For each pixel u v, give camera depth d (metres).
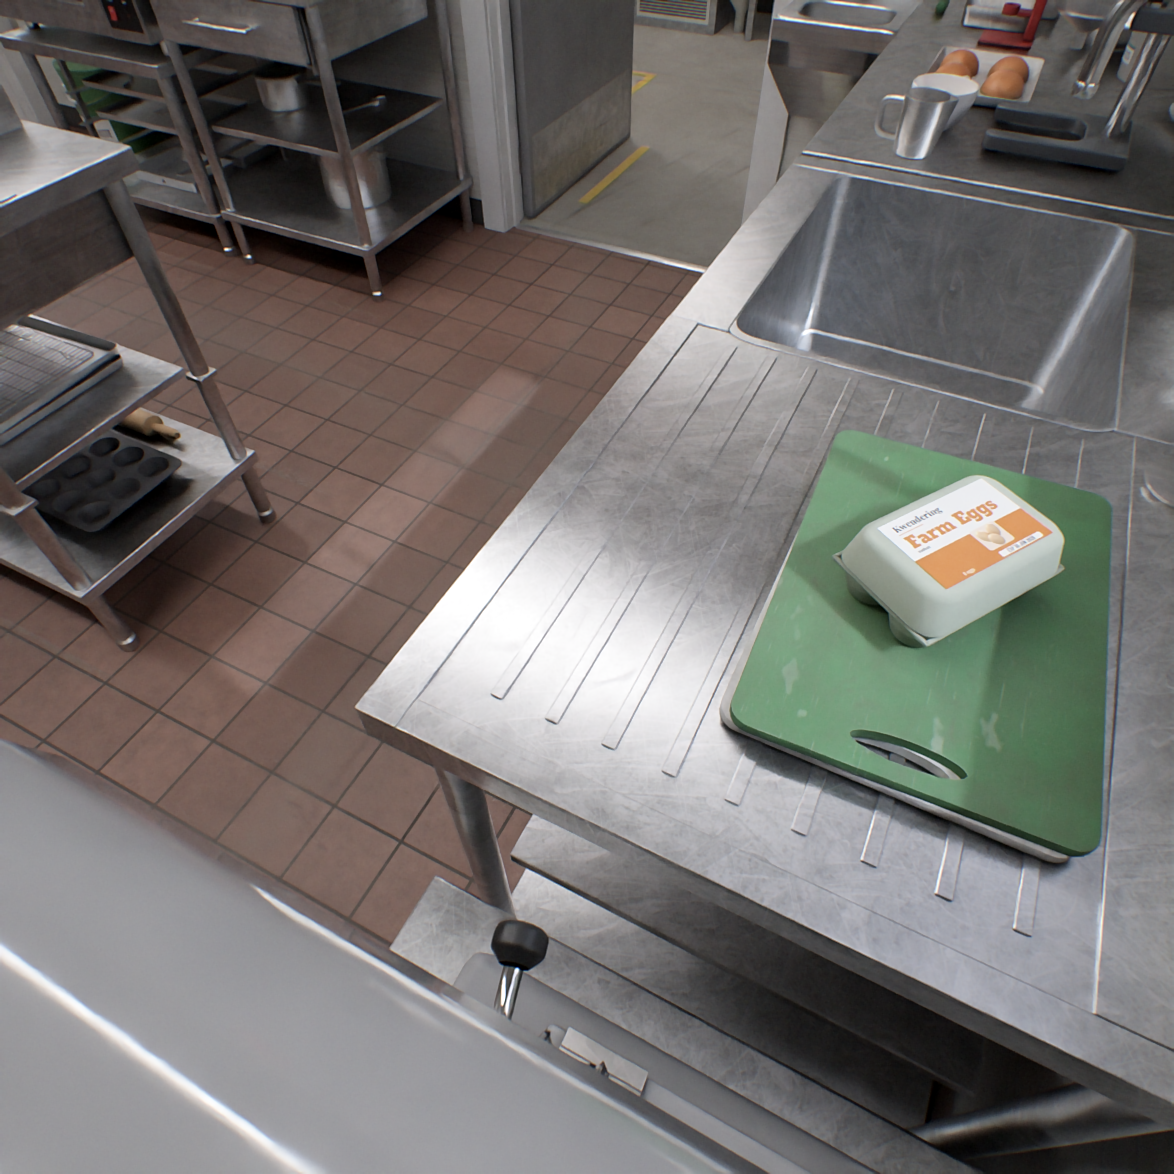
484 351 2.495
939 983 0.473
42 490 1.738
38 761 0.149
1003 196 1.177
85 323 2.616
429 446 2.190
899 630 0.594
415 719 0.594
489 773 0.565
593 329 2.575
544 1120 0.099
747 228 1.114
